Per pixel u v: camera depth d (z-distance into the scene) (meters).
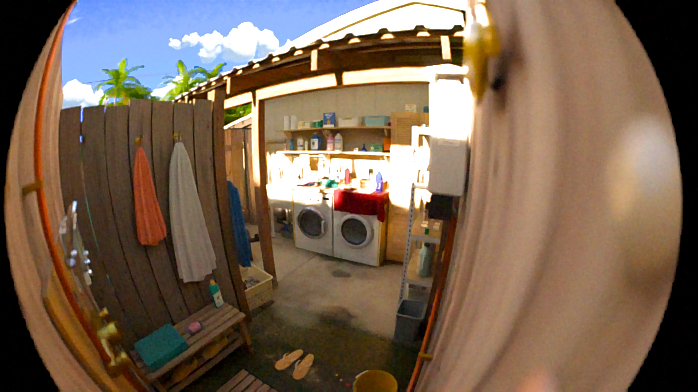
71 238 0.293
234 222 1.612
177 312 1.158
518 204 0.150
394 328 1.825
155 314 1.003
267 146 3.976
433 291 1.572
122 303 0.803
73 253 0.292
